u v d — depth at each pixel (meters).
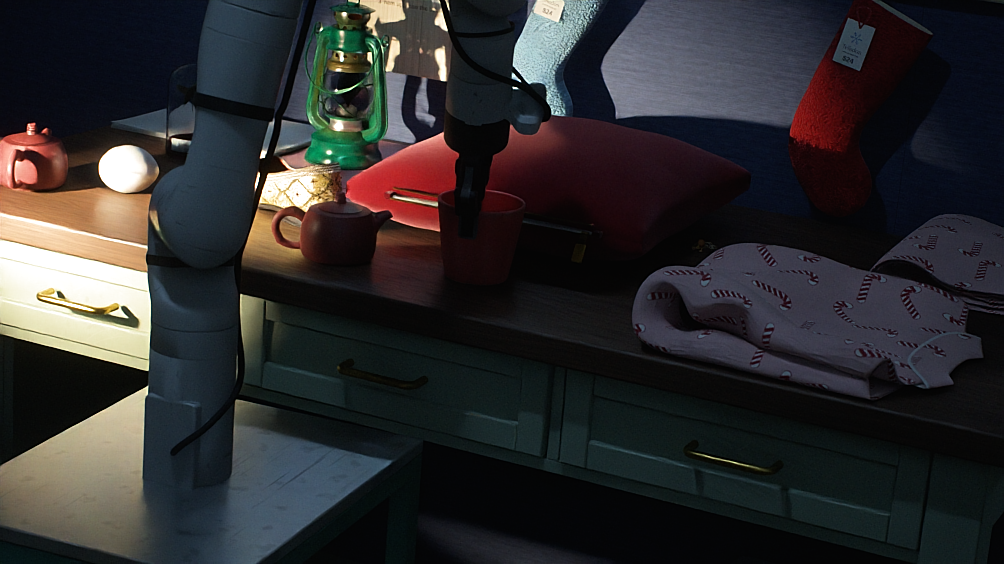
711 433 2.427
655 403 2.440
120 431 2.436
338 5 3.089
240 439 2.440
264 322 2.656
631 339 2.448
